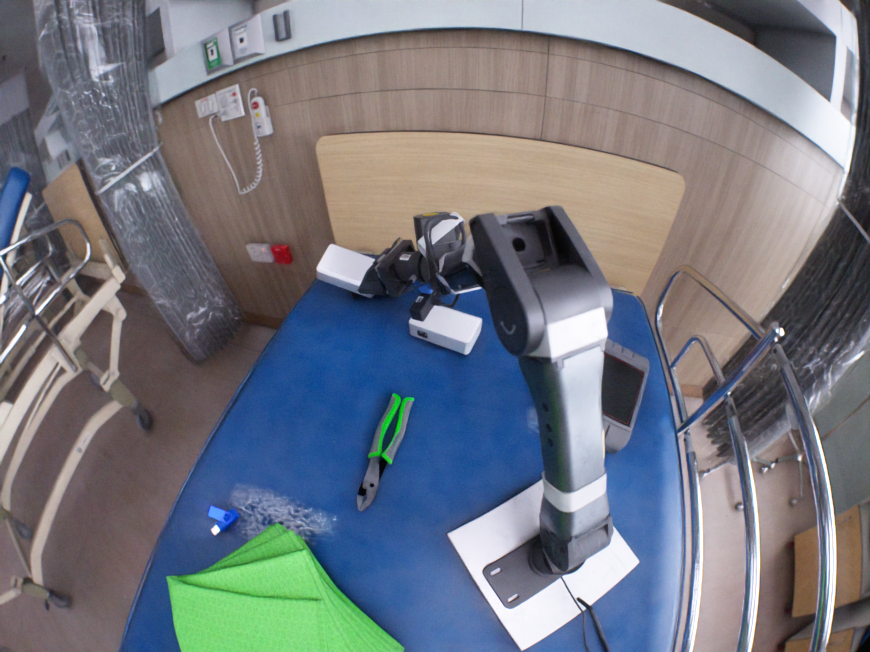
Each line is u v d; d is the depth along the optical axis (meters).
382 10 0.512
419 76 0.662
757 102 0.354
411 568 0.341
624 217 0.674
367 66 0.662
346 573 0.333
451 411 0.527
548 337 0.213
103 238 0.839
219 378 1.444
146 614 0.204
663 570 0.278
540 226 0.273
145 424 1.146
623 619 0.239
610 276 0.804
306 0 0.496
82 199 0.701
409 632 0.269
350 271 0.646
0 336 0.367
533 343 0.218
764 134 0.417
